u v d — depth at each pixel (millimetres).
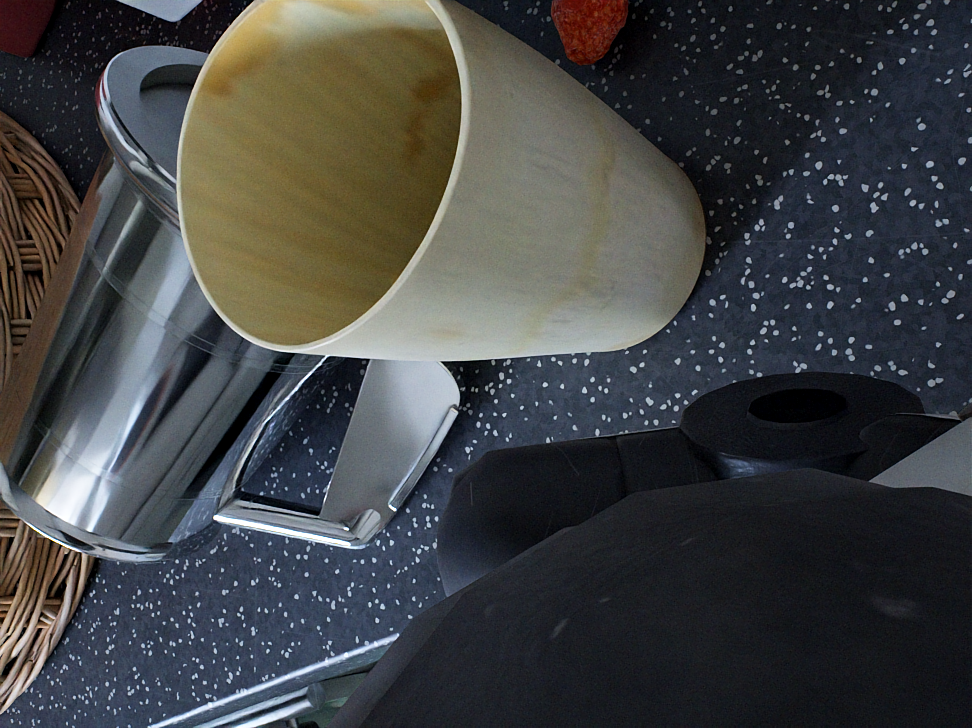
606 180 250
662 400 313
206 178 257
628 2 328
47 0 474
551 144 230
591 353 327
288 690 423
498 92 216
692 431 102
